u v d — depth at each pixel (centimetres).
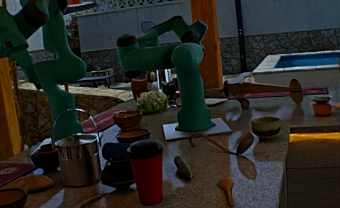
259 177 129.3
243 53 1147.5
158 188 117.4
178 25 230.9
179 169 139.7
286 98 249.0
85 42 1305.7
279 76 756.9
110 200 124.5
